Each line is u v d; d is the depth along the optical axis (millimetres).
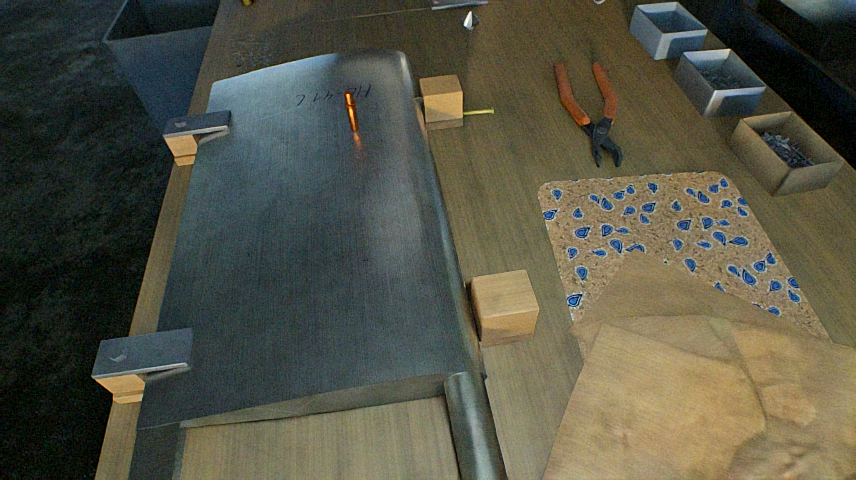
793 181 499
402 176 485
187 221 482
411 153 510
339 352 367
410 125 542
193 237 466
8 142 2000
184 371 375
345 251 426
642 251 475
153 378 376
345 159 505
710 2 2486
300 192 480
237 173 516
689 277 452
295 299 401
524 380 400
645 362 358
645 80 663
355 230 441
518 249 487
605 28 758
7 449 1171
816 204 506
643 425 347
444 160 576
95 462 1147
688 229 490
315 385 352
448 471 358
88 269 1534
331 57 635
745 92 581
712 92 579
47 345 1361
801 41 1819
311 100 579
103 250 1582
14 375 1303
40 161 1903
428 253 424
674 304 419
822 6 1815
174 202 553
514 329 403
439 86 586
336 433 380
